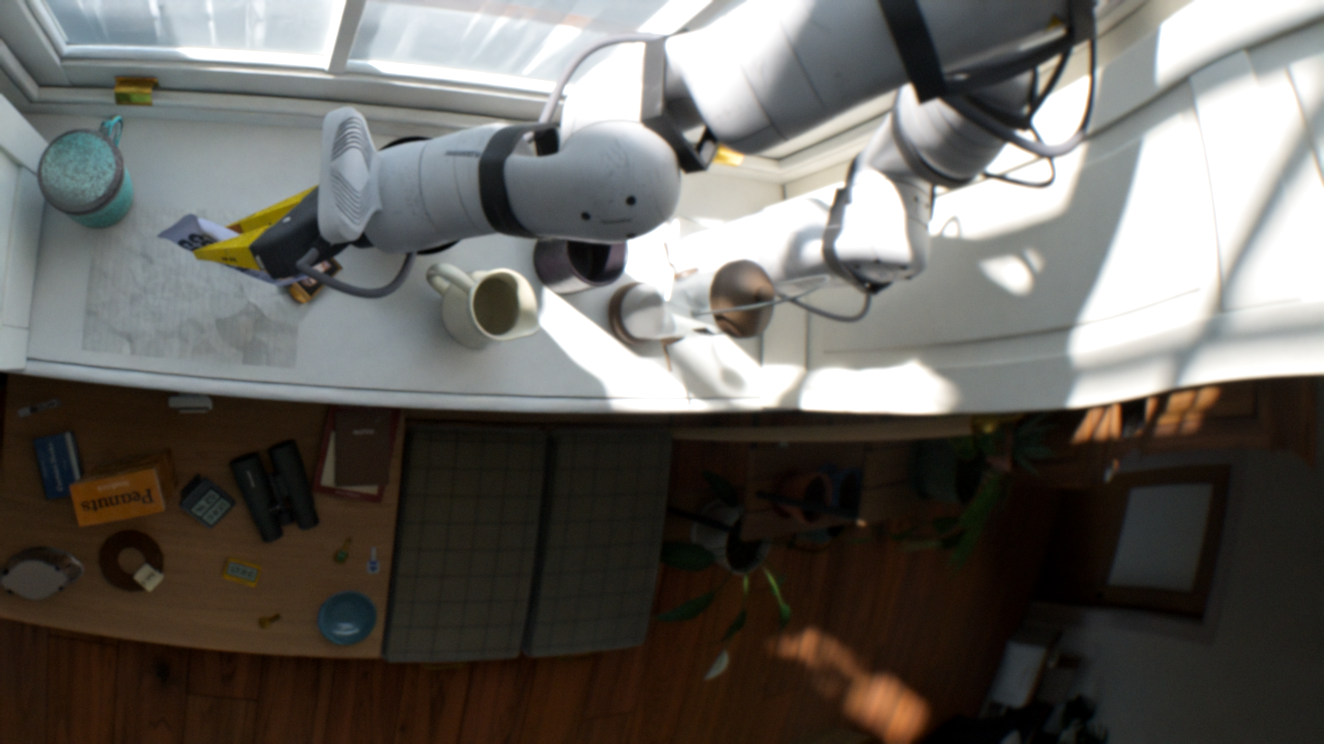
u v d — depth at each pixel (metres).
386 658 0.997
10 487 1.080
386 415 1.043
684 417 1.516
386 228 0.414
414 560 1.023
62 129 0.740
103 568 1.036
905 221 0.336
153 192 0.722
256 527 1.050
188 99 0.690
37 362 0.699
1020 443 0.485
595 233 0.315
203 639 1.019
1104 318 0.127
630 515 1.009
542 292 0.681
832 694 1.280
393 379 0.675
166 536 1.055
